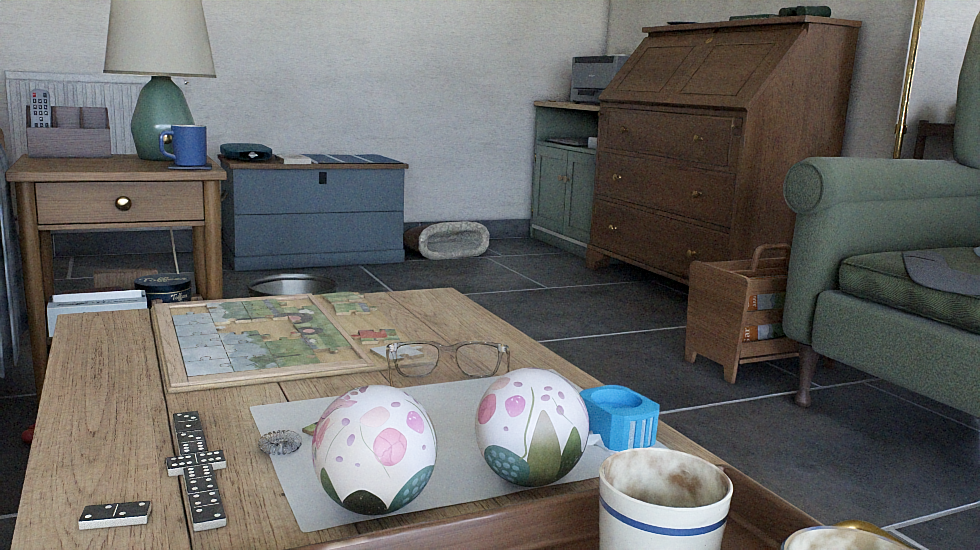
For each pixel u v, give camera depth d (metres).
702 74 3.004
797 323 2.074
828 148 2.889
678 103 3.002
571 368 1.005
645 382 2.250
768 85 2.709
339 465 0.600
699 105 2.898
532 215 4.287
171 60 1.978
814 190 1.981
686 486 0.563
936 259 1.849
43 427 0.774
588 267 3.652
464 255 3.763
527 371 0.689
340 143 3.809
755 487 0.634
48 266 2.144
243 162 3.252
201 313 1.128
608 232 3.502
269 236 3.324
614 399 0.837
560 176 3.950
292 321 1.114
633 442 0.778
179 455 0.731
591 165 3.734
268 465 0.720
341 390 0.900
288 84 3.648
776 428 1.978
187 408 0.833
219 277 1.993
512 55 4.076
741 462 1.786
